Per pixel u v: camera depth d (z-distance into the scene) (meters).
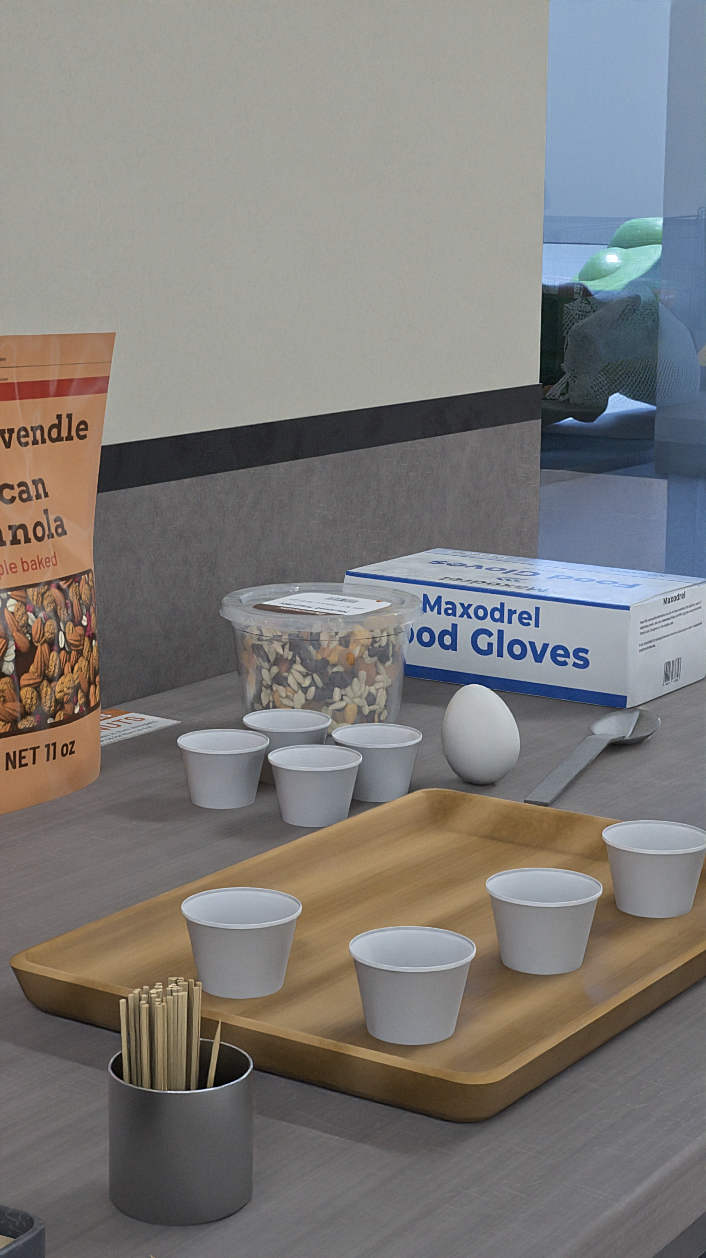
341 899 1.026
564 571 1.529
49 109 1.399
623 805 1.207
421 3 1.731
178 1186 0.716
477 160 1.826
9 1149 0.775
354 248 1.694
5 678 1.163
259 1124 0.798
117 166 1.458
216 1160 0.718
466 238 1.825
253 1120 0.801
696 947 0.919
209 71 1.526
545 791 1.216
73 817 1.172
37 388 1.192
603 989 0.917
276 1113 0.807
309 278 1.650
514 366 1.913
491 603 1.461
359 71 1.673
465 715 1.223
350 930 0.984
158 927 0.968
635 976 0.932
